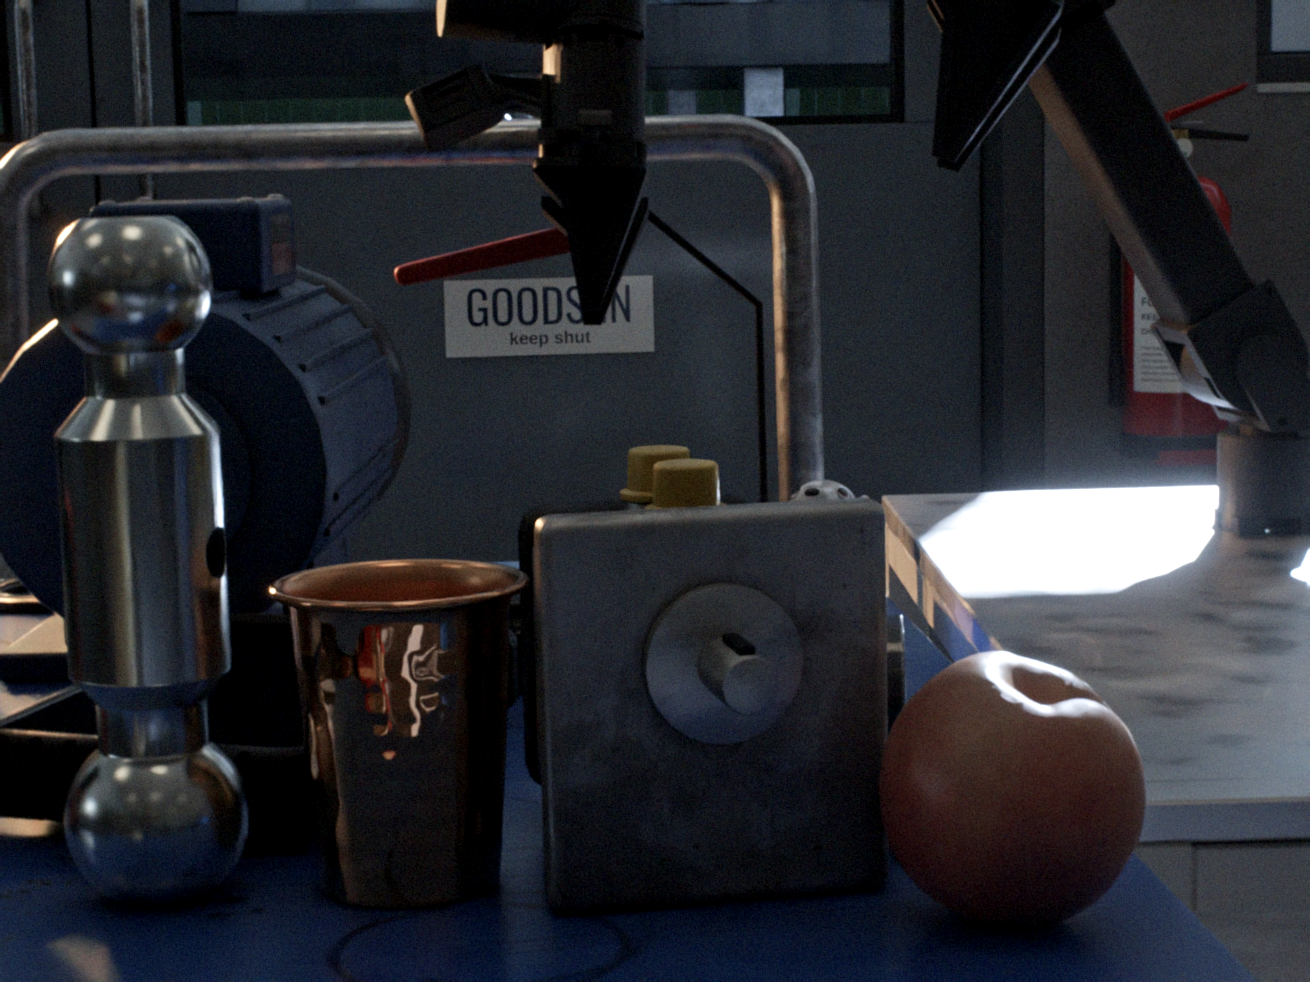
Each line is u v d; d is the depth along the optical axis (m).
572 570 0.754
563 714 0.759
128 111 3.506
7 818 0.901
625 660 0.761
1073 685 0.756
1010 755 0.721
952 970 0.713
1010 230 3.493
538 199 3.565
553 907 0.769
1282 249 3.523
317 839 0.794
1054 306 3.510
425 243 3.562
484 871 0.793
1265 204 3.513
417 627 0.764
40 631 1.182
